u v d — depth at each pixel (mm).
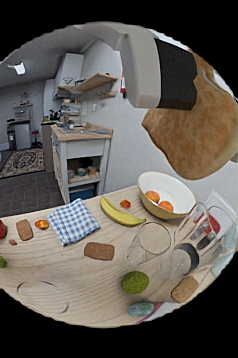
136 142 668
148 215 342
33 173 1774
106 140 883
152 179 454
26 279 112
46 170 1820
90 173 1089
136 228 294
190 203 312
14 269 118
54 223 259
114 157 913
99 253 214
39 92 2479
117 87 681
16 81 1655
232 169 202
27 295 70
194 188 384
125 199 375
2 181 1400
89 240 249
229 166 215
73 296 112
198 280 96
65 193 942
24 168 1866
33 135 3175
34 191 1381
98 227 275
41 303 66
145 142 605
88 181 1023
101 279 160
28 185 1466
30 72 1445
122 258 211
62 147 727
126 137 740
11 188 1318
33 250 187
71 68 1087
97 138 820
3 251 144
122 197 415
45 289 109
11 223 228
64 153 758
